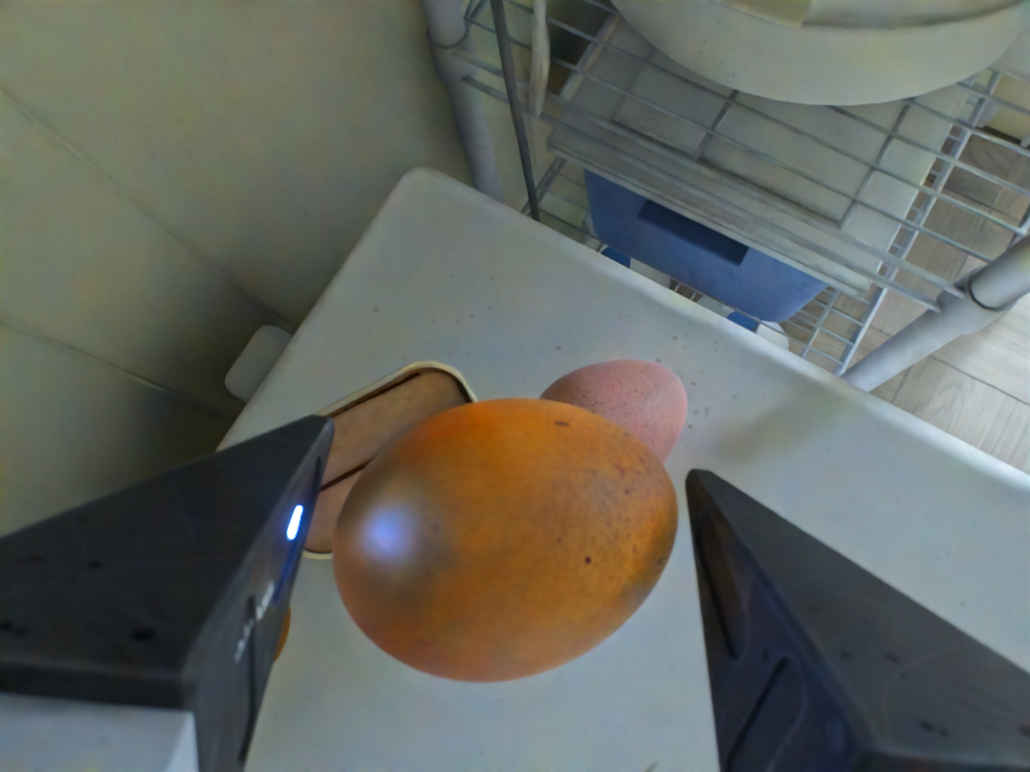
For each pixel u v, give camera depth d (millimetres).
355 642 341
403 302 379
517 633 99
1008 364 1259
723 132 622
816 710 74
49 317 359
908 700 71
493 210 389
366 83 492
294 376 375
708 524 112
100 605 65
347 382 372
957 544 329
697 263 745
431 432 109
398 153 575
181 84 358
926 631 85
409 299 379
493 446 104
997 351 1266
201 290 449
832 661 75
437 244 385
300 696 338
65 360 382
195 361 480
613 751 321
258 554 78
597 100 645
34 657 59
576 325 368
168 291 424
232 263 462
